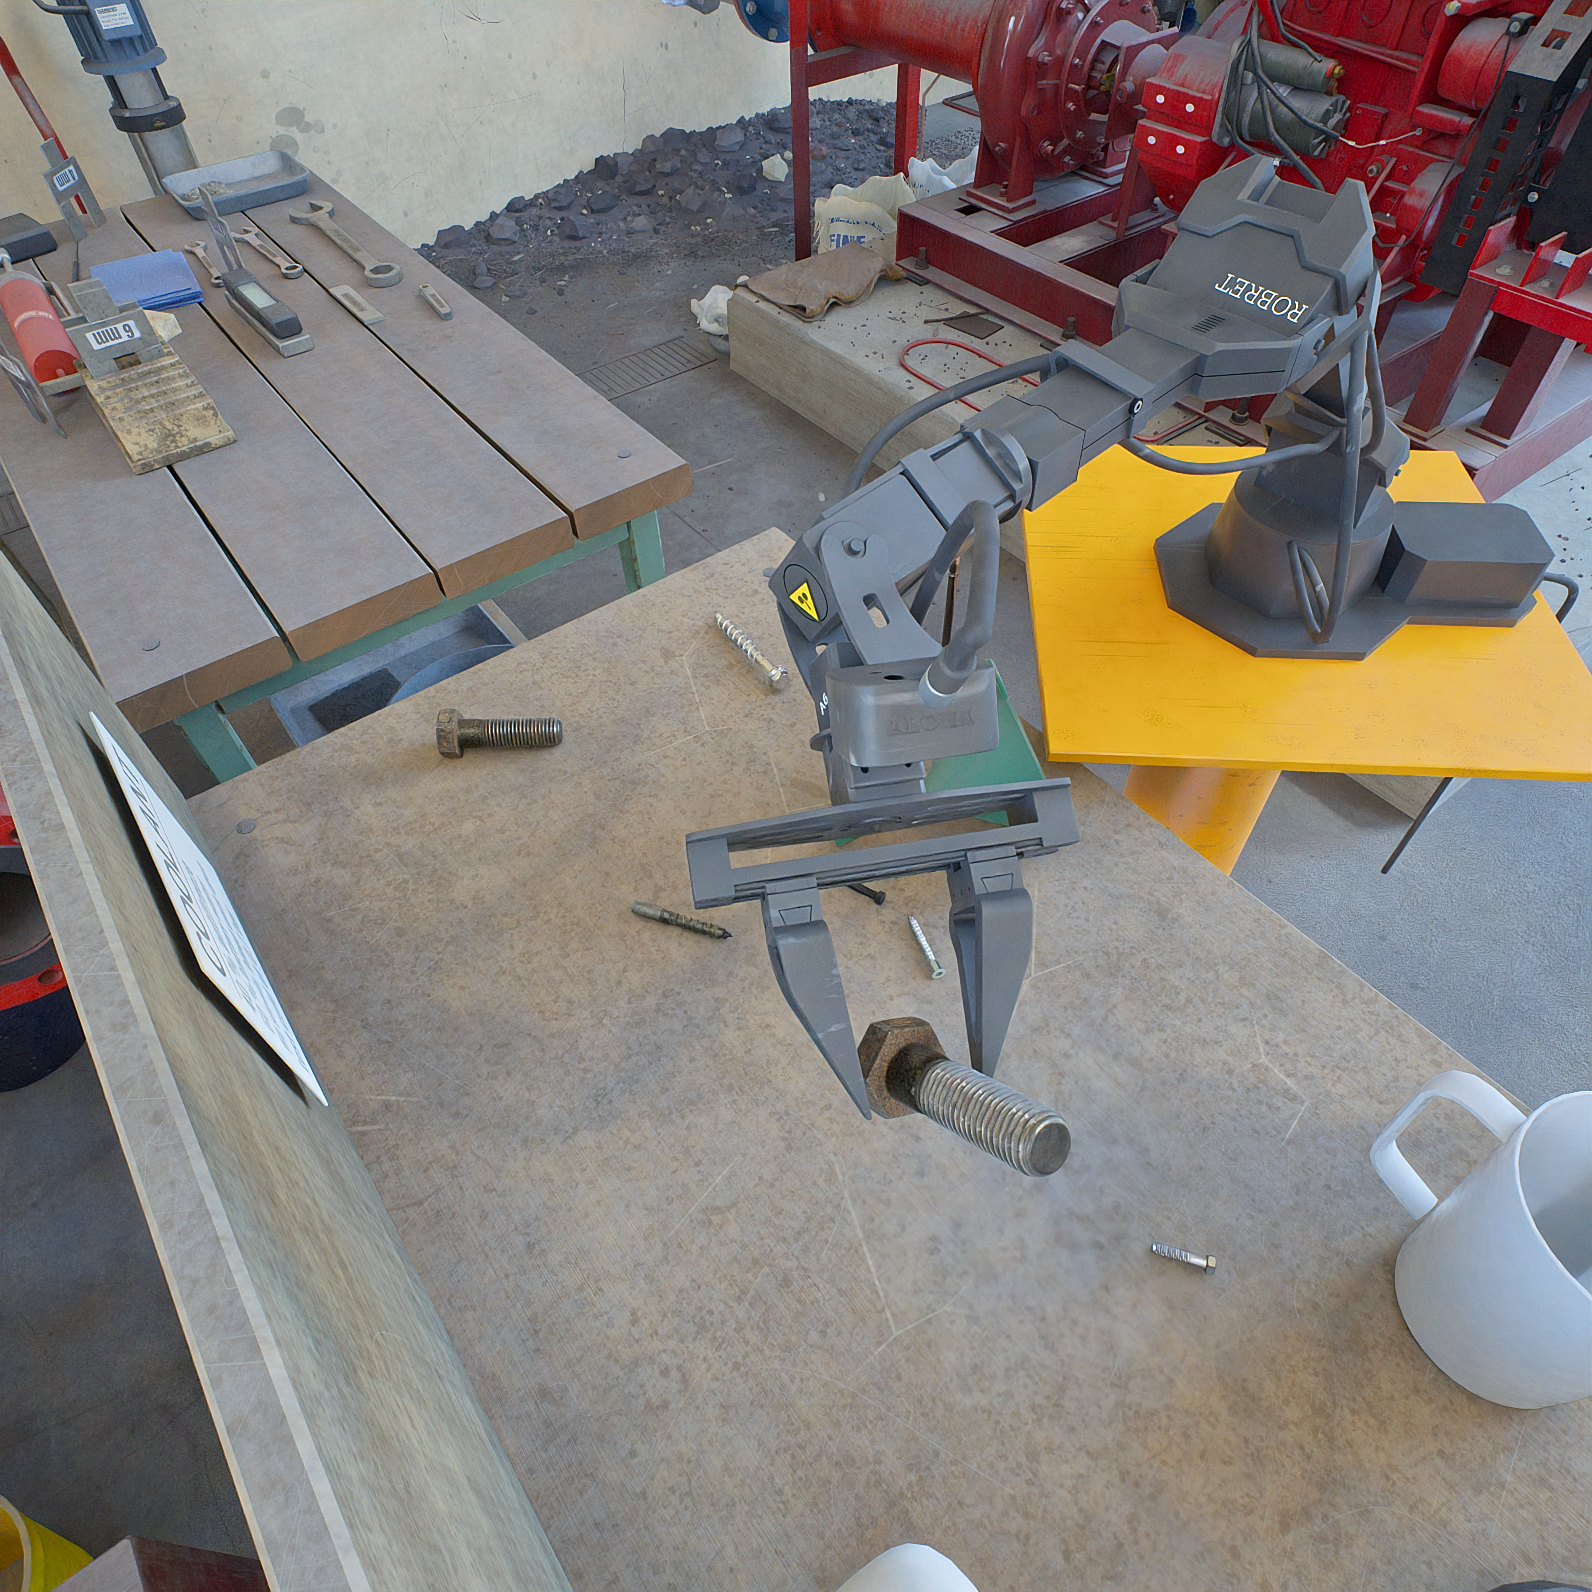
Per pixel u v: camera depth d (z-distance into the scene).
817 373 2.671
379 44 3.142
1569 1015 1.602
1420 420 1.954
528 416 1.178
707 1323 0.556
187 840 0.610
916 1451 0.515
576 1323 0.557
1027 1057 0.652
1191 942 0.703
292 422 1.181
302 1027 0.677
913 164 3.330
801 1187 0.602
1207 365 0.506
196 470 1.120
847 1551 0.490
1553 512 2.074
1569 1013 1.605
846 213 3.117
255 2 2.908
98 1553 1.201
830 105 4.129
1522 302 1.730
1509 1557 0.483
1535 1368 0.470
